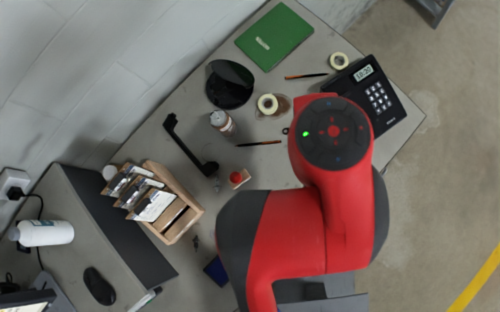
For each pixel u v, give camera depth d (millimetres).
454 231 1565
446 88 1710
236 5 930
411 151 1703
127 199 767
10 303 474
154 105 1024
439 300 1506
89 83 727
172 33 823
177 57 923
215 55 1020
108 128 922
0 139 598
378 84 850
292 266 304
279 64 974
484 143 1601
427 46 1774
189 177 969
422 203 1641
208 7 844
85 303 718
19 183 698
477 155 1602
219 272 889
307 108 295
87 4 551
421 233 1612
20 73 534
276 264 304
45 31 517
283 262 303
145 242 917
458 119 1665
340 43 948
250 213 316
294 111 439
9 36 453
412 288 1564
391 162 1719
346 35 1892
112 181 764
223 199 939
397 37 1824
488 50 1672
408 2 1844
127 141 1031
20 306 508
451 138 1659
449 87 1706
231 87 968
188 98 1013
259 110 962
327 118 284
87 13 568
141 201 775
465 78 1689
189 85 1020
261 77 978
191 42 916
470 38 1714
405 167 1697
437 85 1726
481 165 1586
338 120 281
